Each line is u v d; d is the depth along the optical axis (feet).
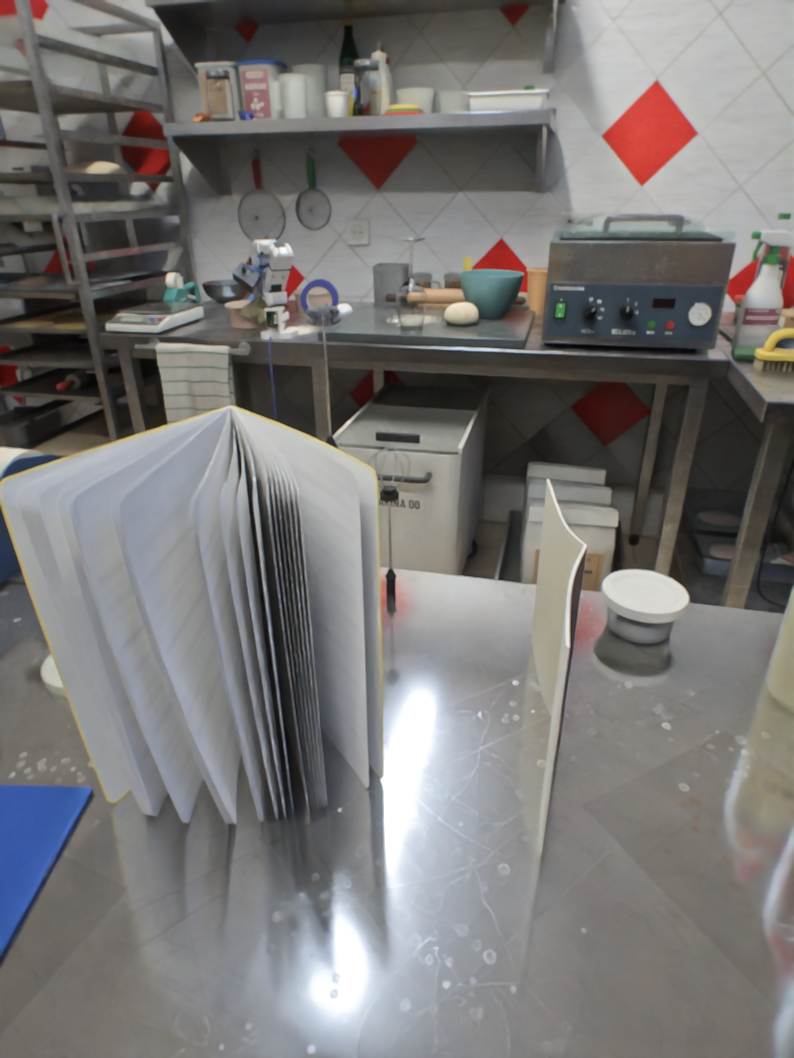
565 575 1.377
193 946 1.074
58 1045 0.951
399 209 7.463
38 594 1.127
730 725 1.502
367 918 1.112
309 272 8.024
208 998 1.004
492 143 6.958
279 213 7.797
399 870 1.190
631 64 6.386
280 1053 0.939
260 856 1.218
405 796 1.335
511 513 8.065
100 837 1.257
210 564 1.042
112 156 7.967
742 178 6.578
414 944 1.073
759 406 4.242
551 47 6.469
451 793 1.340
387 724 1.515
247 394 8.958
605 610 1.915
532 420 8.178
